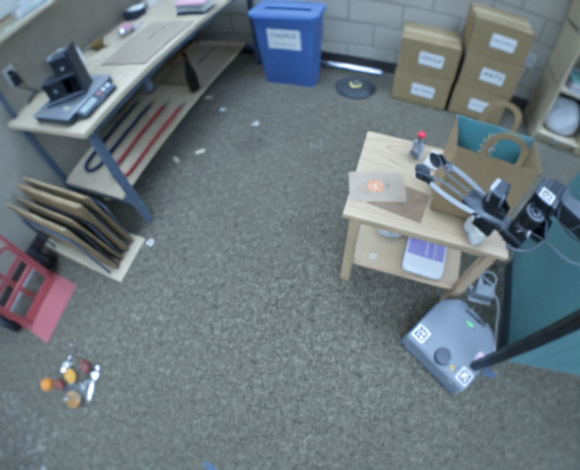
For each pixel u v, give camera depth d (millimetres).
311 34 1944
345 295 1531
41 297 1574
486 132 873
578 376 1180
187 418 1277
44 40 1352
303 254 1656
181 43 1583
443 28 1936
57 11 1341
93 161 1862
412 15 1947
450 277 1347
